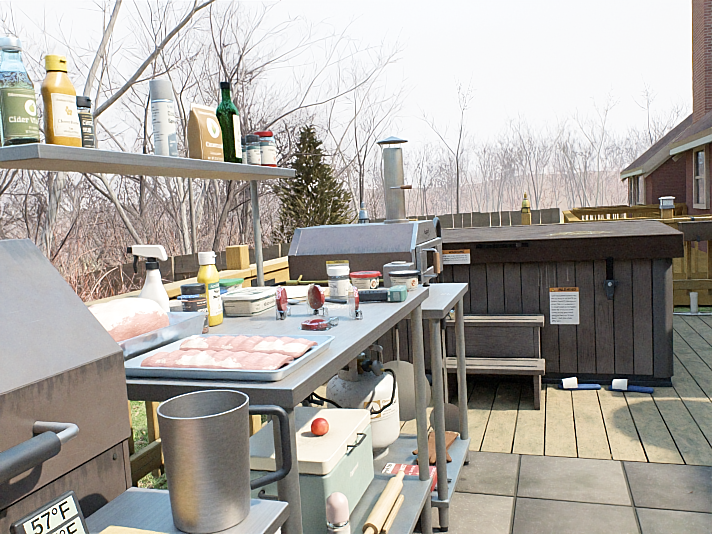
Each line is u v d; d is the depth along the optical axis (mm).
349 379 2578
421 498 1987
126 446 877
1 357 710
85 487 799
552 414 3363
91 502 809
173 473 707
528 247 3810
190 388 1053
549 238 3777
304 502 1741
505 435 3105
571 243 3733
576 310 3809
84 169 1378
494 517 2312
